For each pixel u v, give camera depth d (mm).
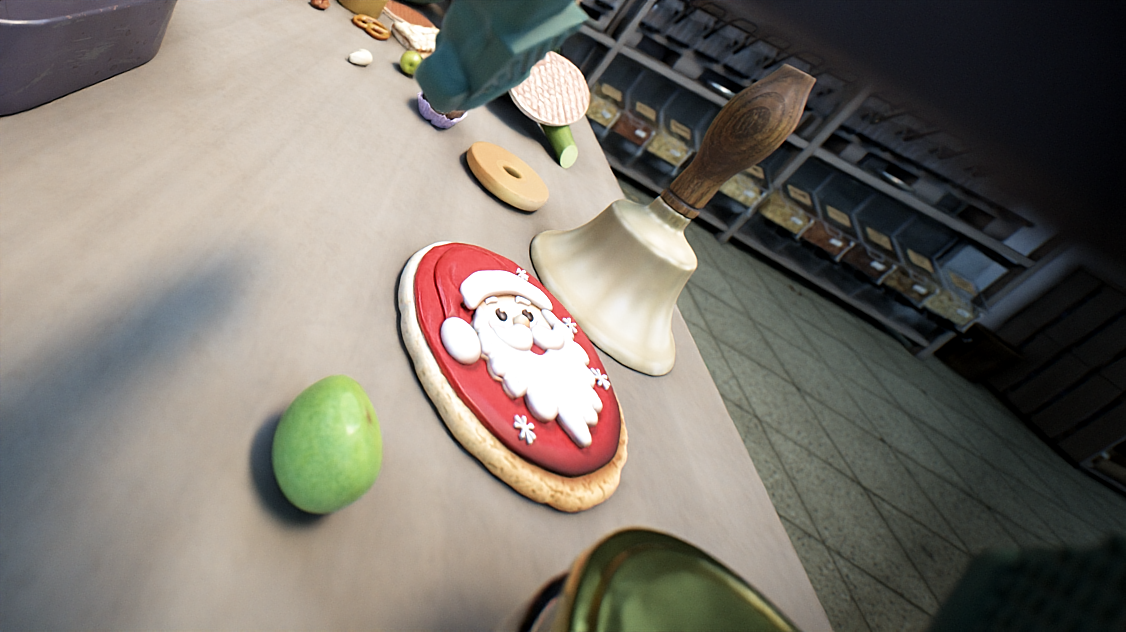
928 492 1401
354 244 207
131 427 117
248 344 148
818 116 2394
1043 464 1881
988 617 61
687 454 187
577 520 145
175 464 114
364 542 117
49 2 186
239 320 153
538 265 250
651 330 221
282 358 148
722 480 183
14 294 131
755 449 1238
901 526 1228
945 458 1604
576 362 183
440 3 820
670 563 91
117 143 197
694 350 251
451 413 151
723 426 210
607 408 175
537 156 394
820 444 1374
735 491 181
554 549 135
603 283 229
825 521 1130
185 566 100
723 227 2424
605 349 217
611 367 211
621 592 82
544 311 202
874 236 2244
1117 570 50
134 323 138
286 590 104
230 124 244
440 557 121
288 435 116
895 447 1529
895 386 1904
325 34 425
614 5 2679
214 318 150
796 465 1254
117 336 133
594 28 2457
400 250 217
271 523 112
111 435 113
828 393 1635
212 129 233
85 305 136
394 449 139
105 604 91
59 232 152
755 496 183
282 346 152
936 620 63
